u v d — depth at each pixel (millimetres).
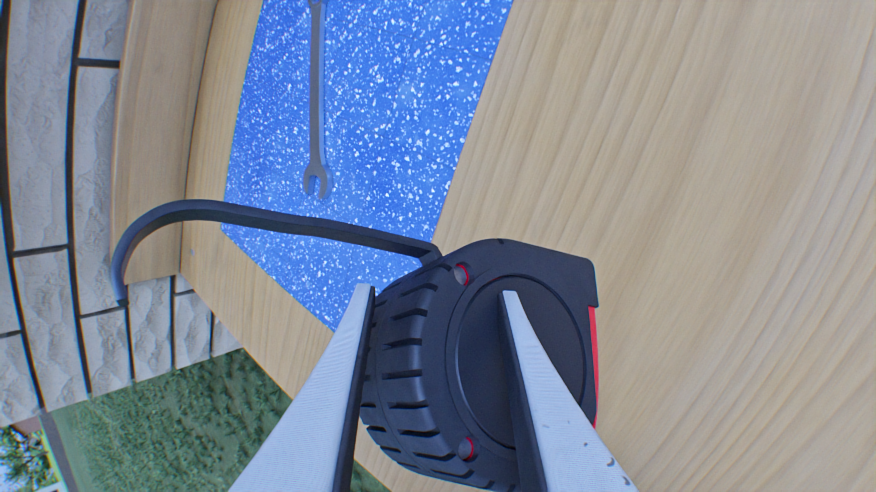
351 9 291
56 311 398
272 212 102
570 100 219
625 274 217
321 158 319
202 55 410
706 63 179
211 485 2899
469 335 105
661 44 189
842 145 151
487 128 248
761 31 162
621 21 197
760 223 177
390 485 342
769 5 157
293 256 362
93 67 337
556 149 228
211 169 428
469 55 246
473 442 99
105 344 471
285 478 60
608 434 232
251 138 377
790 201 167
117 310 473
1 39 260
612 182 214
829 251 160
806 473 171
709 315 195
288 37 333
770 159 170
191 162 455
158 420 3370
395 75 277
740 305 186
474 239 263
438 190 272
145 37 350
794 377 173
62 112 330
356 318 98
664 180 199
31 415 403
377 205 301
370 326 103
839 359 160
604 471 66
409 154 280
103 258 430
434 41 258
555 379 86
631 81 201
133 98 370
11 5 249
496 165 248
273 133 357
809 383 169
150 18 345
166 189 448
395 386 100
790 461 175
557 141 227
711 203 188
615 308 222
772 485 181
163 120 409
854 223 152
